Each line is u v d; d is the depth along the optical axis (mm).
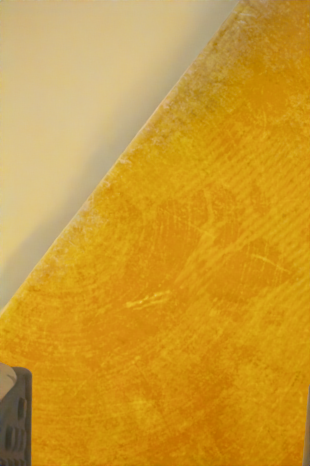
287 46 163
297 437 156
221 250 158
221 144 161
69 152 191
